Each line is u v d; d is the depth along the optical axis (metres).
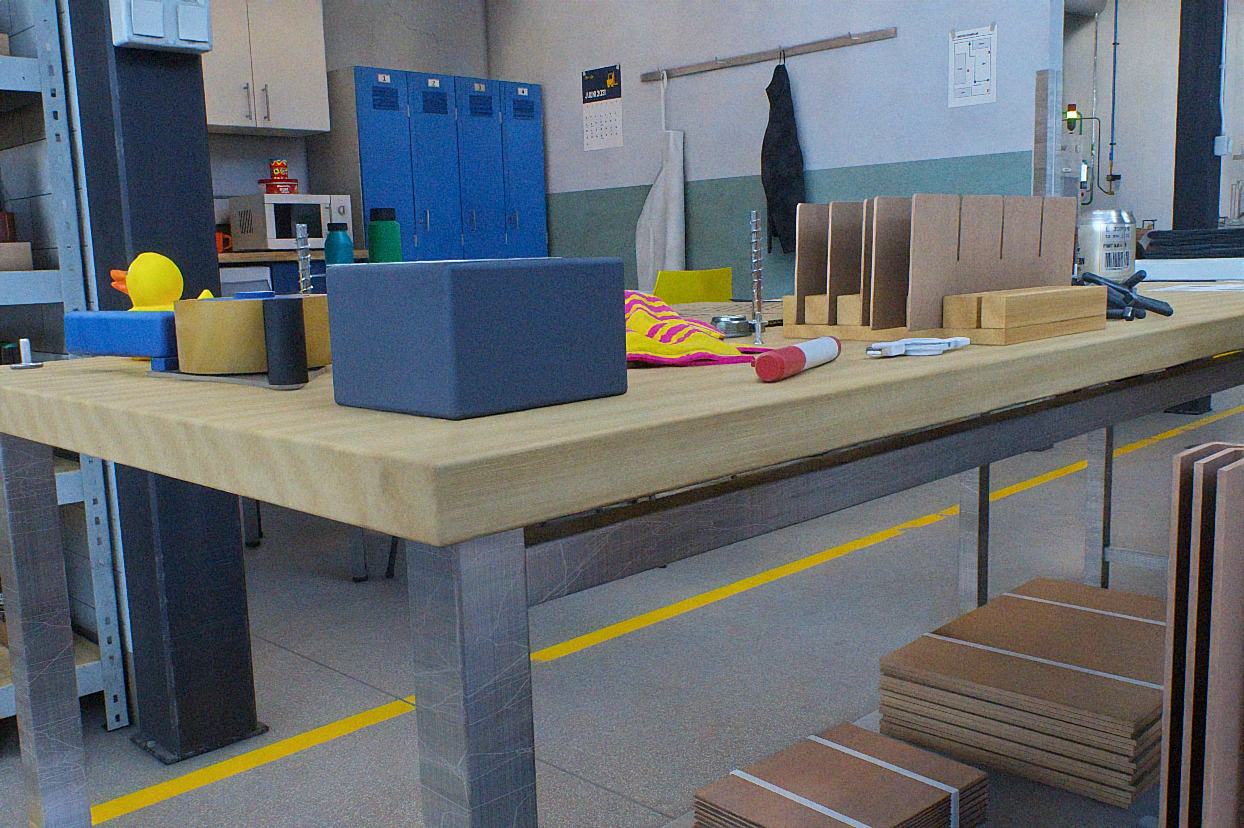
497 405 0.565
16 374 0.883
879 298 0.872
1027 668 1.484
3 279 1.967
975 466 0.827
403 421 0.556
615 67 6.062
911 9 4.822
